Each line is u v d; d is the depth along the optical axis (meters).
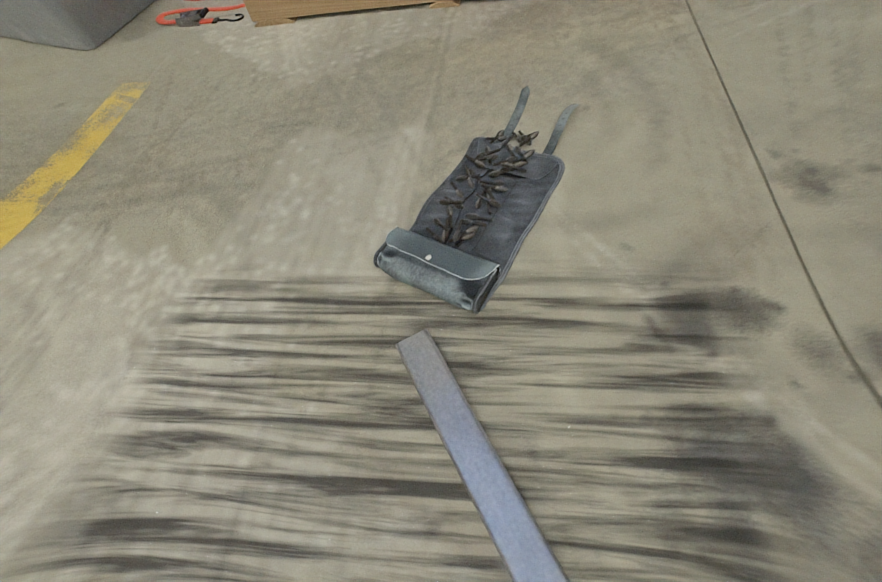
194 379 0.731
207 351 0.758
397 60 1.208
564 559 0.528
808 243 0.728
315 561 0.559
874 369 0.608
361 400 0.674
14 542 0.630
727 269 0.720
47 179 1.103
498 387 0.658
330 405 0.676
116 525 0.615
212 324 0.789
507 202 0.856
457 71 1.141
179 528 0.601
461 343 0.706
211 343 0.767
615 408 0.620
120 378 0.750
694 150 0.879
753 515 0.529
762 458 0.560
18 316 0.858
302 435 0.655
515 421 0.627
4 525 0.644
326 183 0.962
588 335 0.687
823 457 0.556
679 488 0.554
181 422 0.689
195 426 0.683
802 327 0.649
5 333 0.837
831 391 0.596
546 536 0.544
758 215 0.772
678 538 0.523
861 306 0.658
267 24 1.436
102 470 0.663
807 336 0.641
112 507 0.630
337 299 0.784
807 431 0.572
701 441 0.580
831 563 0.505
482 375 0.672
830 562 0.506
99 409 0.721
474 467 0.551
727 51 1.050
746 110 0.927
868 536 0.517
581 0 1.274
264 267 0.849
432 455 0.616
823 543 0.513
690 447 0.579
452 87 1.103
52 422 0.720
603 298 0.719
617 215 0.811
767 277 0.702
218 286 0.836
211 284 0.842
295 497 0.607
